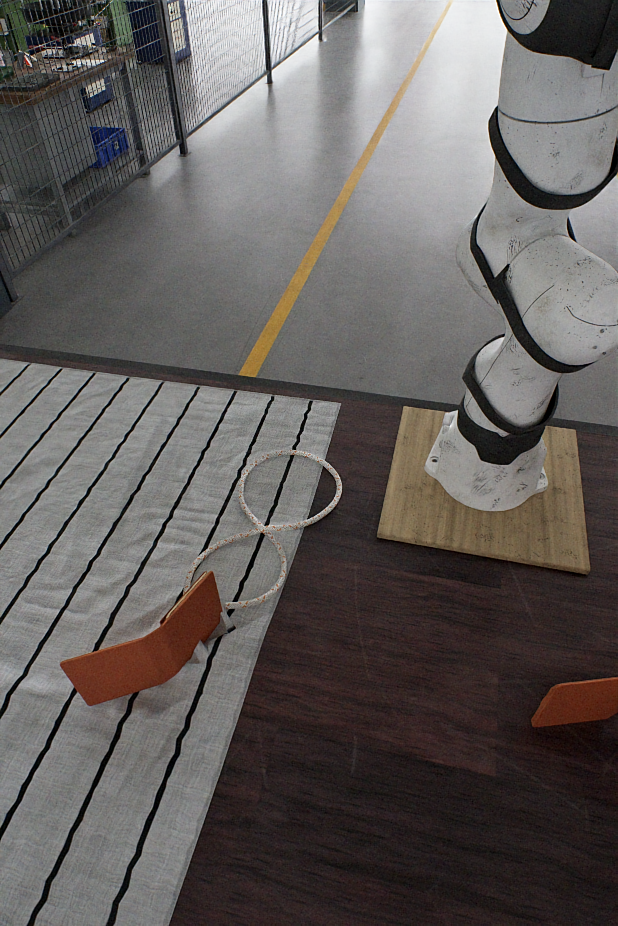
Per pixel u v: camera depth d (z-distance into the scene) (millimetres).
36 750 657
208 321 2958
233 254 3472
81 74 3452
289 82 6341
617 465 954
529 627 754
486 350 762
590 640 740
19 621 773
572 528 850
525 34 411
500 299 666
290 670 720
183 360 2725
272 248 3517
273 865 578
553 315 608
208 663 726
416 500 893
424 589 798
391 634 752
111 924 545
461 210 3859
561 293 601
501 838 590
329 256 3430
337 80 6363
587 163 539
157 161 4337
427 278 3225
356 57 7159
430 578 810
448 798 617
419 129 5090
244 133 5102
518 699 689
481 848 584
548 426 1005
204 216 3868
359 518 887
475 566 822
